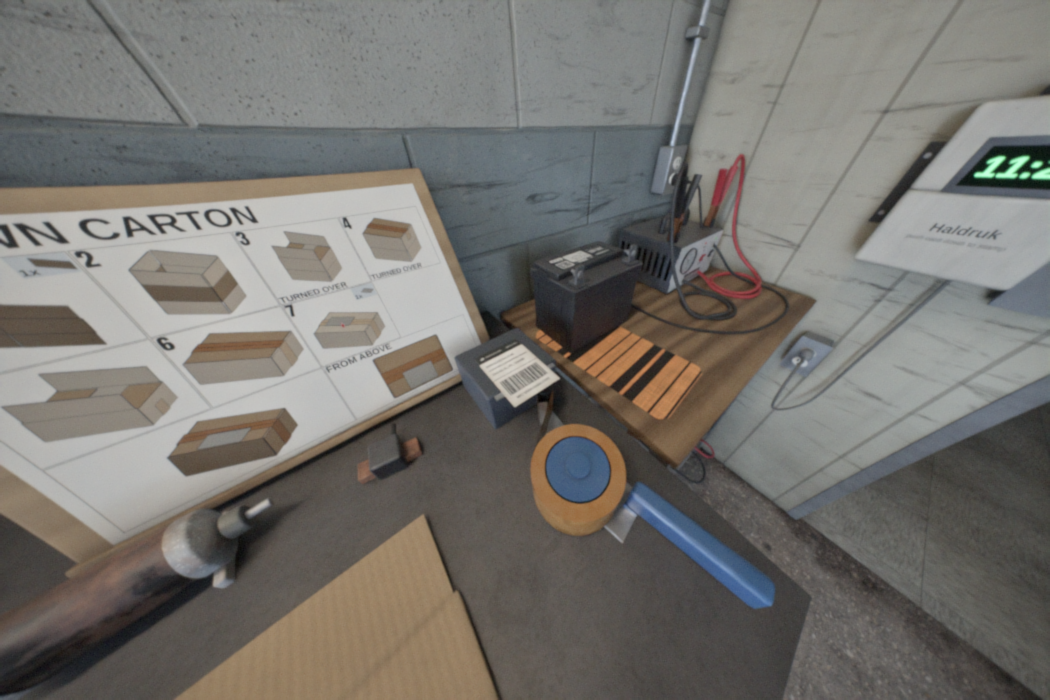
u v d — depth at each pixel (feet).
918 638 2.746
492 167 1.575
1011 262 1.454
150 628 0.807
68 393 0.845
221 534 0.880
